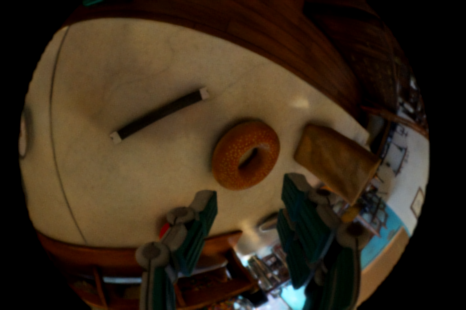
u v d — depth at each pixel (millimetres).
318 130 259
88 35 81
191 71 152
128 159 164
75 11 279
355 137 483
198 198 97
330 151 237
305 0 872
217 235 327
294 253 67
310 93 248
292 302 6442
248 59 172
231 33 943
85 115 119
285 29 1079
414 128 1247
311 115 277
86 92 110
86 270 190
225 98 185
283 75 205
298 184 81
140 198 195
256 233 419
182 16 752
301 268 55
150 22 108
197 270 367
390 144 2261
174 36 126
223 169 193
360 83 2096
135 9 591
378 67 1058
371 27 520
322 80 1584
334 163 232
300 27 1119
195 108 175
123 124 145
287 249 84
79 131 121
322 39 1291
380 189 2428
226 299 250
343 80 1805
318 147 259
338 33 1028
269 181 311
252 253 513
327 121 317
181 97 161
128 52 114
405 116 1784
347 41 1064
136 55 119
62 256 142
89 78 105
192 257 62
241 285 278
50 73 71
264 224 374
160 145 176
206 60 153
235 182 212
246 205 315
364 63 1256
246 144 187
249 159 253
